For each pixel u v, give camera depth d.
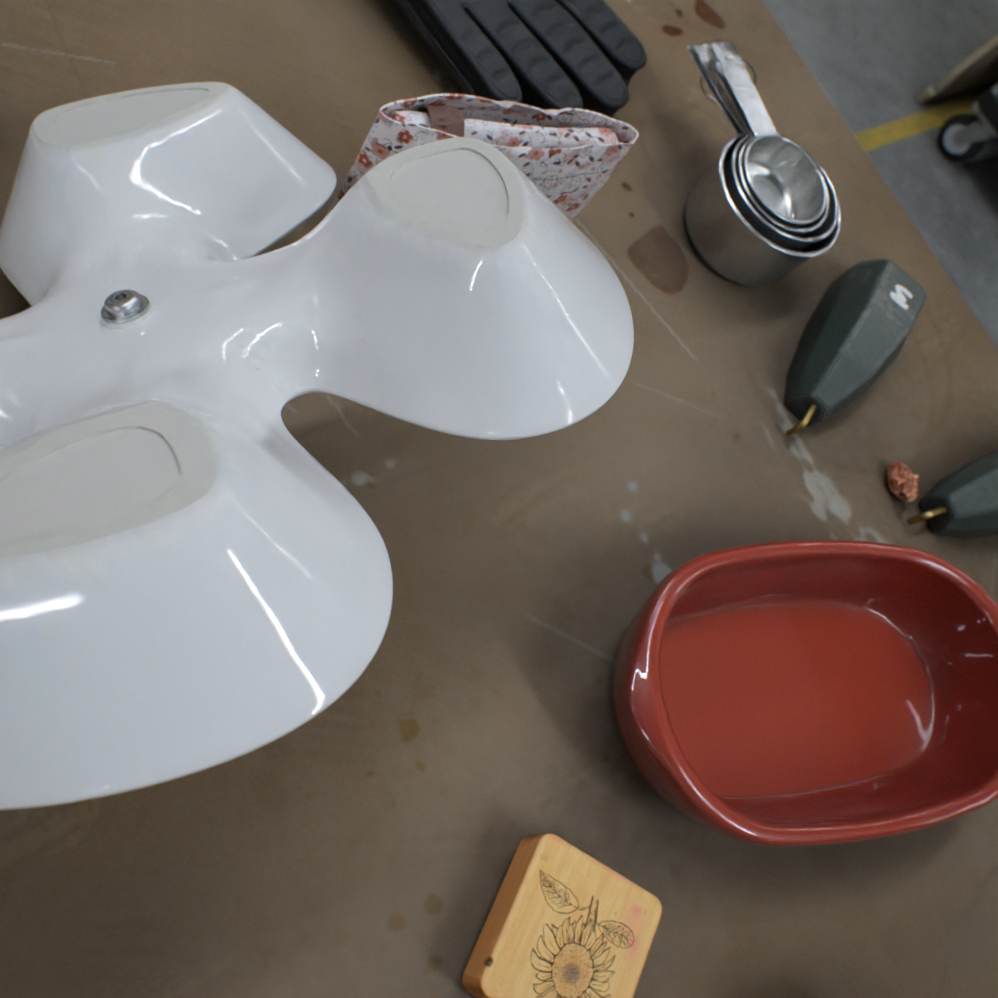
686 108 0.664
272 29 0.548
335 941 0.396
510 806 0.444
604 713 0.479
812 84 0.730
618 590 0.507
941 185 2.160
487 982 0.387
